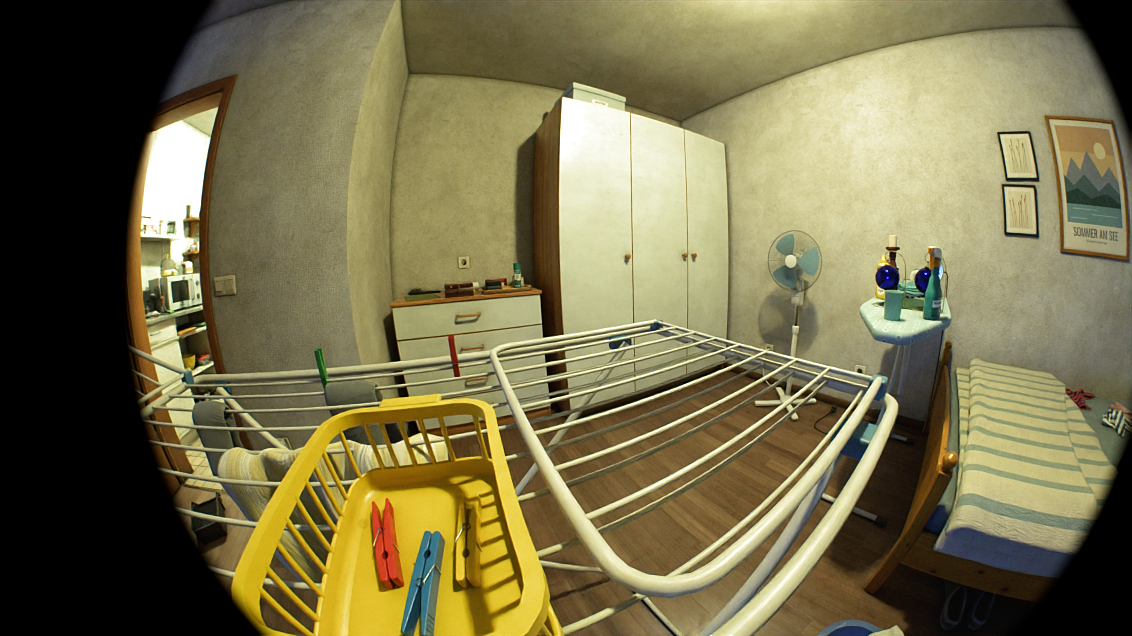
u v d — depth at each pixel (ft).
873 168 4.563
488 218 6.178
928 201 3.710
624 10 3.919
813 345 6.125
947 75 2.672
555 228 5.393
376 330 3.665
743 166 7.376
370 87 2.559
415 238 5.249
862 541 2.088
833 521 0.409
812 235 5.993
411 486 0.485
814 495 0.707
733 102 7.279
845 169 5.094
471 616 0.223
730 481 3.816
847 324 5.406
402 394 4.589
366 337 3.148
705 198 7.341
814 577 1.845
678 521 3.110
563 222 5.278
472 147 5.737
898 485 2.748
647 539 2.822
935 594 0.868
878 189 4.557
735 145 7.489
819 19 3.455
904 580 1.277
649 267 6.483
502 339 5.233
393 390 4.037
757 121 6.760
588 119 5.329
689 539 2.783
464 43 4.112
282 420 1.896
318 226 2.328
